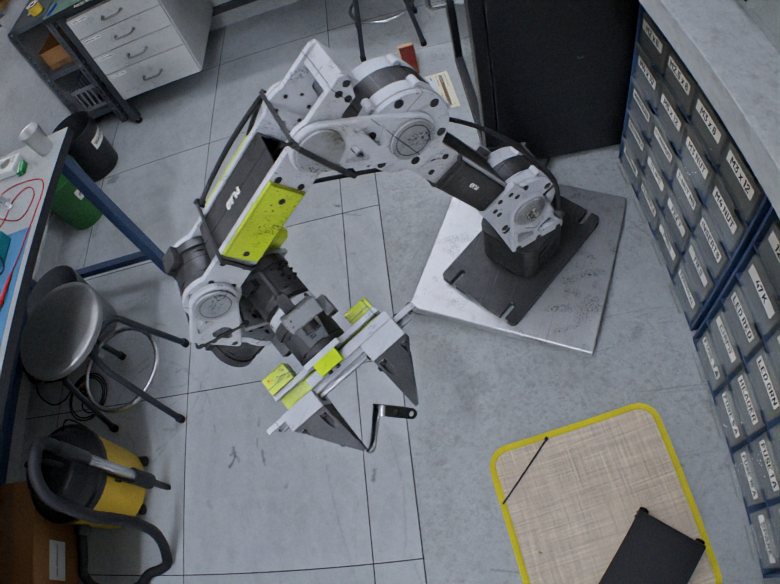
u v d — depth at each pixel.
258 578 1.481
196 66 2.392
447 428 0.696
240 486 1.626
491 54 0.656
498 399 0.695
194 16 2.432
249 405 1.747
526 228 0.648
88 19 2.078
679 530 0.560
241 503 1.600
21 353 1.457
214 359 1.864
